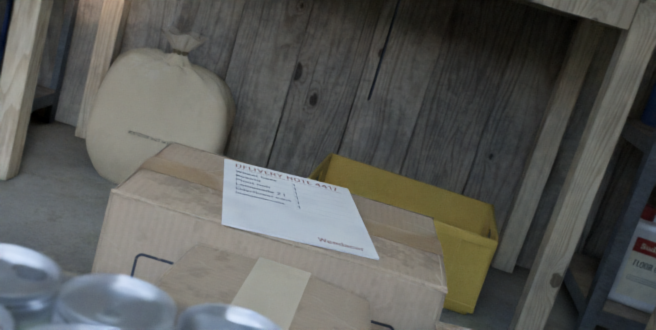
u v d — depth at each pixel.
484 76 2.237
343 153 2.338
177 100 1.971
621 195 2.258
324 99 2.311
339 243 0.735
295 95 2.319
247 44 2.305
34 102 2.245
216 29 2.308
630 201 1.798
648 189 1.787
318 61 2.289
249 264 0.686
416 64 2.255
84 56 2.377
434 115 2.279
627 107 1.634
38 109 2.432
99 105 1.993
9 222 1.644
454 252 1.820
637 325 1.858
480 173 2.297
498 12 2.195
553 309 2.071
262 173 0.886
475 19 2.207
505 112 2.251
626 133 1.986
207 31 2.313
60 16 2.361
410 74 2.263
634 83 1.622
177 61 2.016
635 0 1.597
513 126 2.256
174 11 2.313
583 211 1.691
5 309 0.316
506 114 2.252
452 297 1.844
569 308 2.114
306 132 2.339
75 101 2.411
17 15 1.762
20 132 1.848
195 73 1.988
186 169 0.825
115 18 2.248
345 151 2.335
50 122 2.393
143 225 0.714
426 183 2.324
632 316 1.877
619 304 1.936
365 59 2.272
